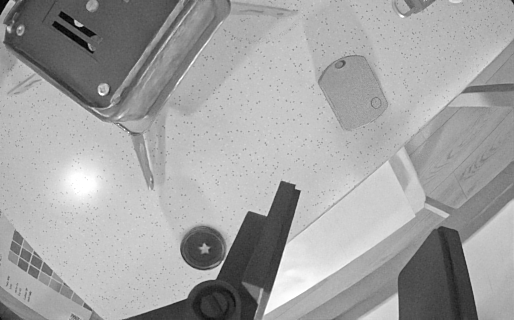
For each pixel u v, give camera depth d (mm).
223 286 63
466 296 63
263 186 216
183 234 217
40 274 461
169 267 221
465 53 212
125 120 140
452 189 1119
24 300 467
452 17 206
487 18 209
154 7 119
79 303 477
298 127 211
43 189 201
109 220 210
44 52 117
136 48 121
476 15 207
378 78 210
